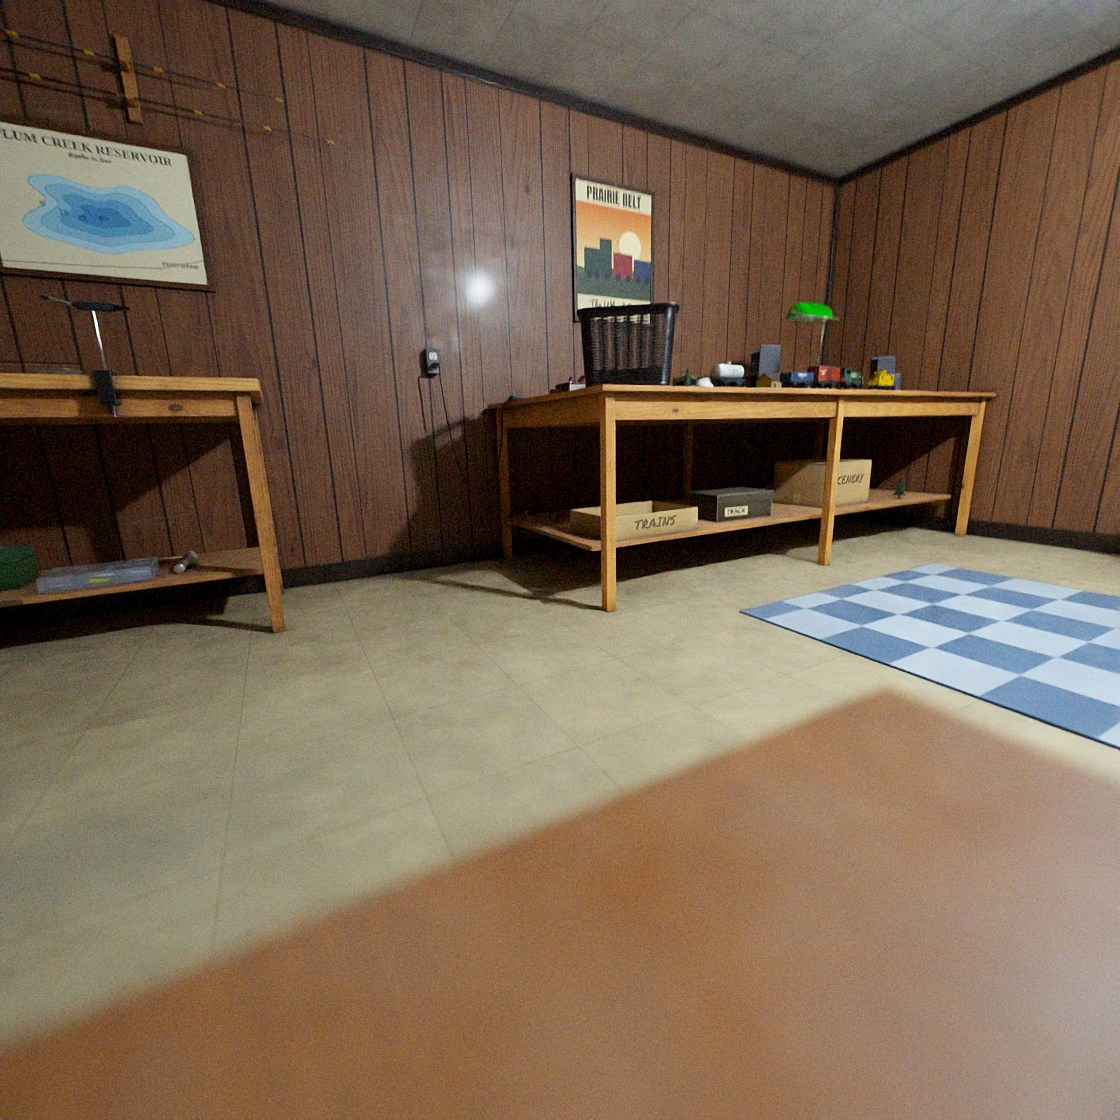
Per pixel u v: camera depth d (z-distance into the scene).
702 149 2.804
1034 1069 0.122
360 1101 0.120
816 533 3.079
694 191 2.830
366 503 2.336
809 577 2.175
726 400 1.910
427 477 2.442
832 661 1.388
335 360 2.173
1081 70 2.298
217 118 1.856
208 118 1.845
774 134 2.777
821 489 2.565
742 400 1.947
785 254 3.217
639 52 2.150
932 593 1.903
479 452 2.537
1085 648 1.407
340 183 2.065
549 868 0.183
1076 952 0.149
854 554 2.545
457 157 2.246
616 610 1.839
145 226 1.816
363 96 2.047
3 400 1.328
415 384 2.339
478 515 2.595
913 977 0.144
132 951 0.645
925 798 0.212
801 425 3.570
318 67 1.964
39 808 0.908
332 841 0.813
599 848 0.192
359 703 1.239
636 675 1.341
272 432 2.115
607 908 0.167
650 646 1.520
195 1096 0.122
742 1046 0.129
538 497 2.733
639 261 2.745
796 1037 0.130
